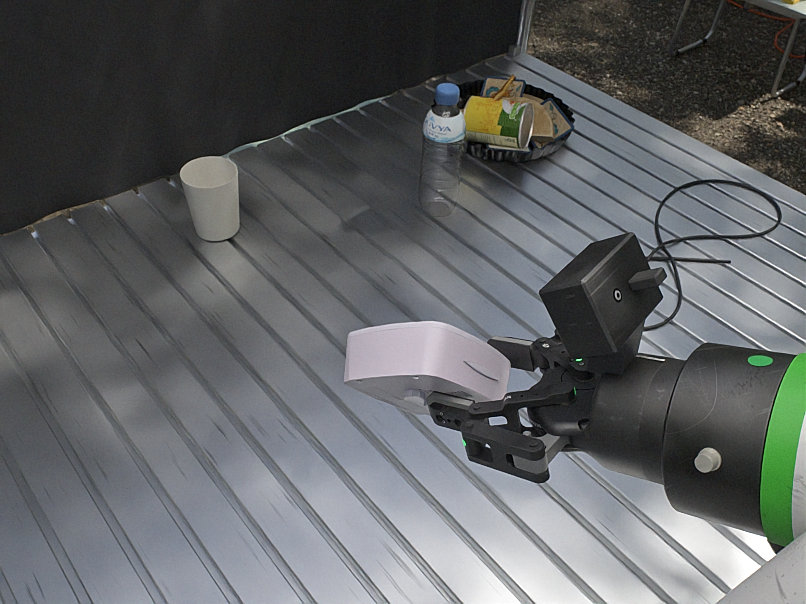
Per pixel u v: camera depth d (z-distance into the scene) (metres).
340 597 0.735
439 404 0.516
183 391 0.913
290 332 0.992
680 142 1.382
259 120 1.301
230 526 0.786
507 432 0.462
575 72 3.523
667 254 1.130
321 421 0.889
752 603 0.283
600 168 1.319
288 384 0.928
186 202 1.189
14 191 1.089
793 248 1.166
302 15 1.246
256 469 0.837
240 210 1.180
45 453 0.841
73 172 1.135
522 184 1.263
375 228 1.160
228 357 0.956
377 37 1.371
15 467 0.841
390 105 1.441
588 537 0.793
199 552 0.776
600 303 0.411
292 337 0.986
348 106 1.417
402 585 0.747
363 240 1.138
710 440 0.390
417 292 1.059
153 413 0.887
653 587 0.763
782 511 0.371
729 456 0.384
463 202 1.219
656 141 1.381
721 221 1.210
